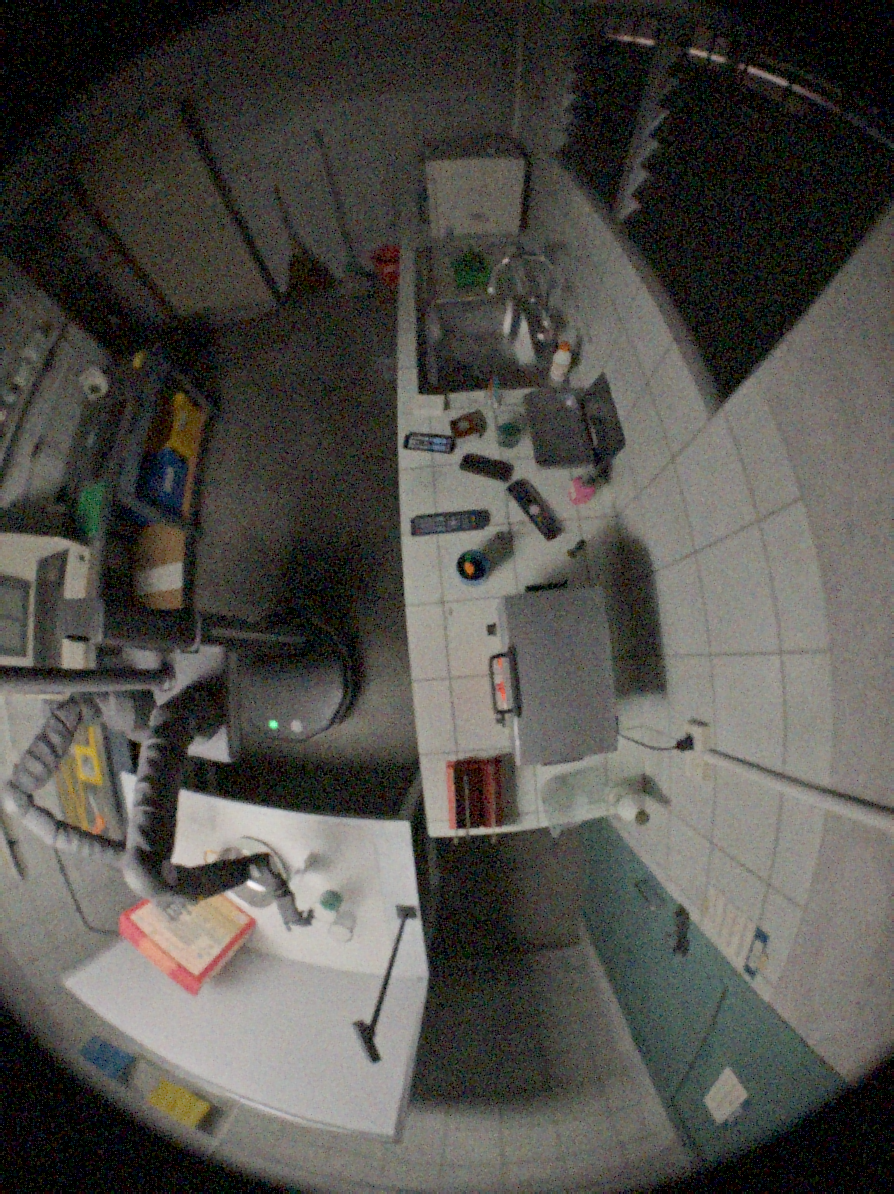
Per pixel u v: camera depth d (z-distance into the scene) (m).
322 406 2.072
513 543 1.040
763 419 0.409
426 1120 0.374
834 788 0.293
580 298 0.973
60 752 0.495
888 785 0.206
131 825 0.386
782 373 0.345
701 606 0.655
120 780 1.031
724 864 0.502
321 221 1.733
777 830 0.384
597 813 0.911
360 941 0.874
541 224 1.105
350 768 1.729
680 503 0.694
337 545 1.920
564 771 0.935
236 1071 0.258
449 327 1.344
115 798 0.953
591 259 0.807
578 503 1.044
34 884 0.515
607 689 0.683
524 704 0.681
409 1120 0.367
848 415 0.258
